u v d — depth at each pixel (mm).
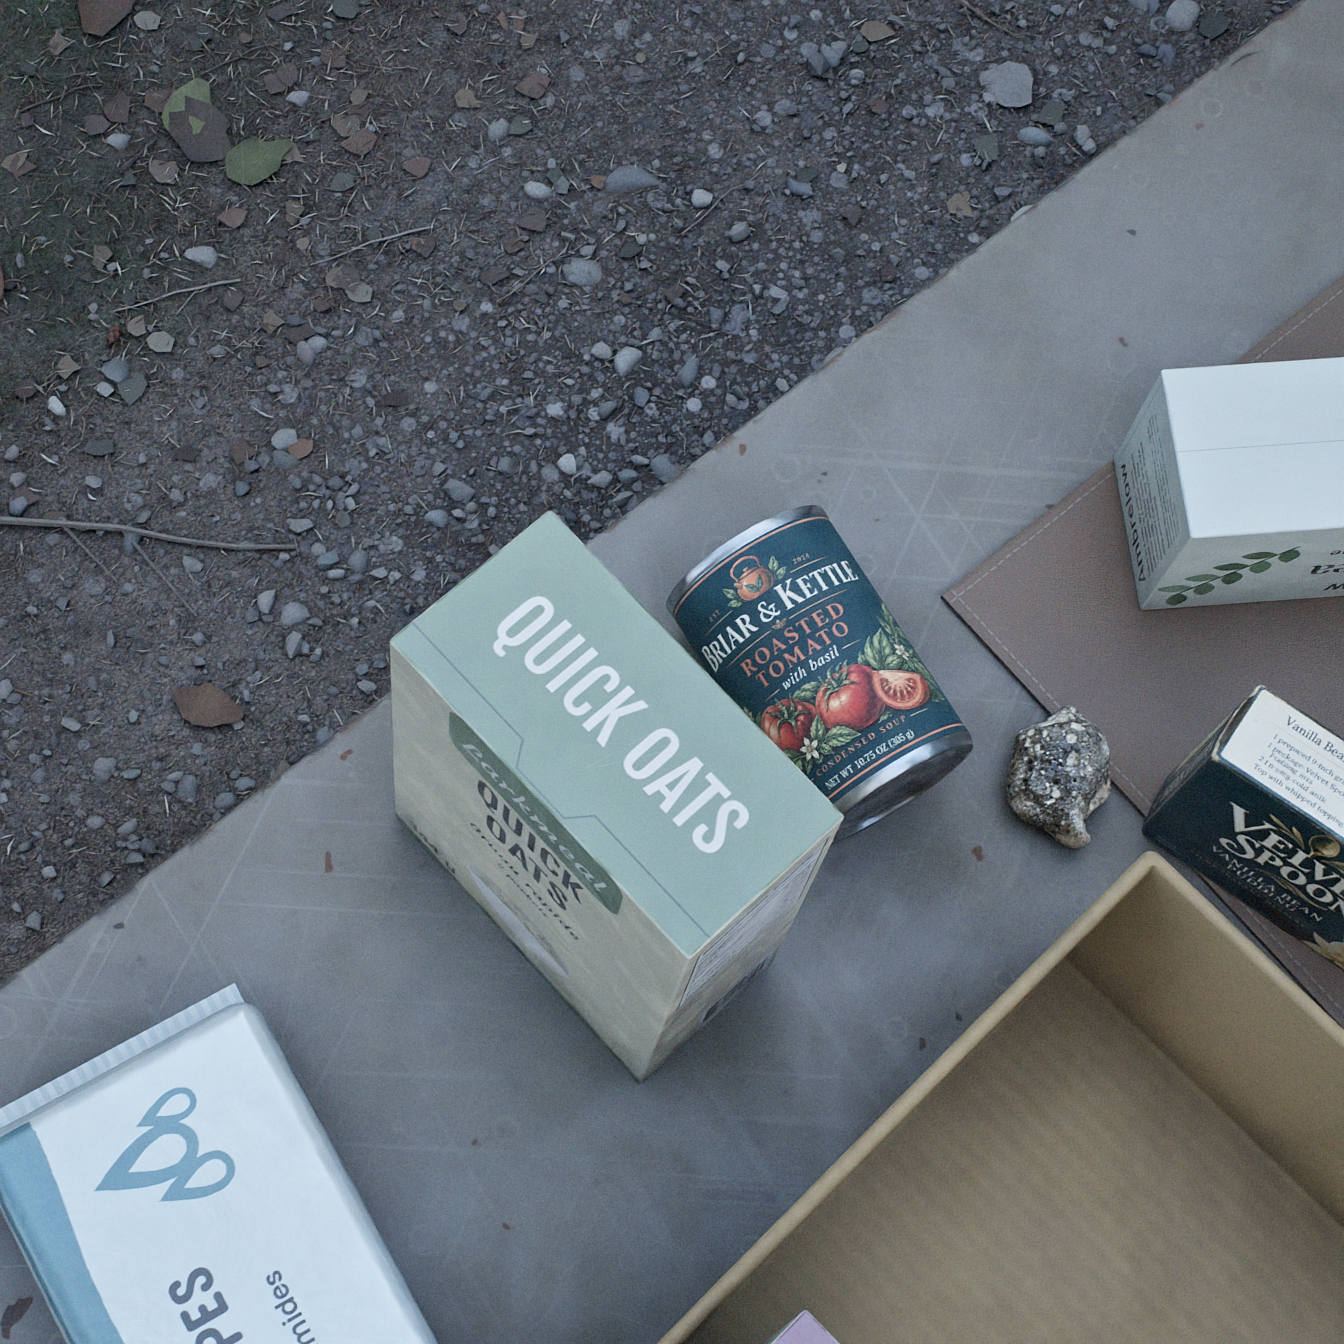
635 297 2095
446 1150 915
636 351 2075
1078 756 957
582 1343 898
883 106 2170
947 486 1013
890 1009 944
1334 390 951
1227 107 1077
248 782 1937
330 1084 919
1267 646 998
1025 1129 928
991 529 1008
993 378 1029
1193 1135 933
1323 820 881
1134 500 993
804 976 945
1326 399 949
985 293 1041
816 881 957
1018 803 959
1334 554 960
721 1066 932
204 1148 864
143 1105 867
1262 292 1051
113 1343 842
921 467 1014
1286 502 935
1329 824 881
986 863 964
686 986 797
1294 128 1076
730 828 763
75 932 930
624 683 775
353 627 1983
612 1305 902
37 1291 889
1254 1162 931
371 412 2044
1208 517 931
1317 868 902
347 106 2129
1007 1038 938
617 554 993
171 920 934
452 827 884
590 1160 918
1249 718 892
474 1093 922
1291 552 953
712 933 752
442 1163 913
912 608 995
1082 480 1018
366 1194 908
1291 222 1062
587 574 785
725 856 760
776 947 909
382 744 961
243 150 2102
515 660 775
